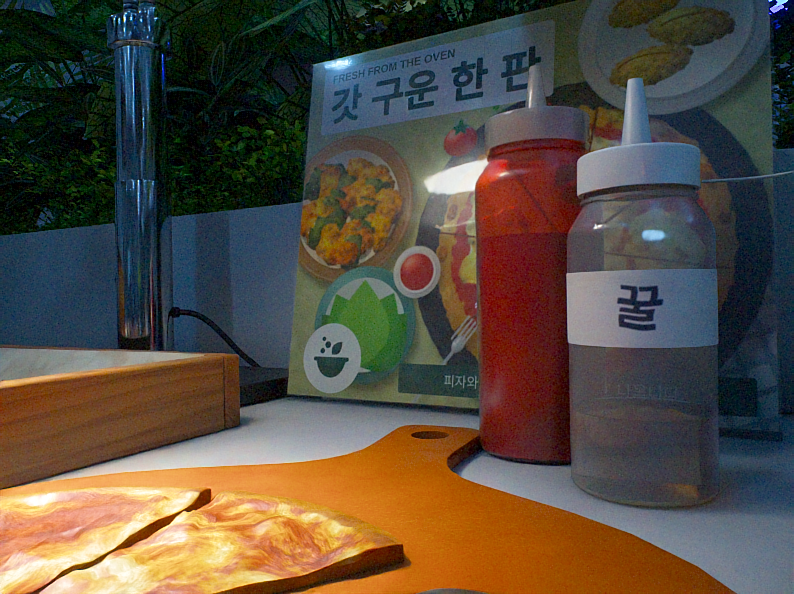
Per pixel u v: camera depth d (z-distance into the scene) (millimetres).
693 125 411
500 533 210
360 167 539
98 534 199
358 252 527
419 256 498
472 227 479
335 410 489
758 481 290
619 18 446
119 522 210
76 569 179
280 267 662
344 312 525
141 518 215
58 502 234
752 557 209
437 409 485
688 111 414
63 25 859
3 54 959
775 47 501
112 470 330
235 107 733
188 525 205
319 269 545
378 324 507
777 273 442
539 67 471
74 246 833
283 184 755
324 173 558
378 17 571
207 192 790
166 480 278
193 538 196
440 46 517
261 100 940
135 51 608
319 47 820
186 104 836
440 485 264
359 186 537
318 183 559
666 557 189
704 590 168
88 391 337
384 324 505
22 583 169
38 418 313
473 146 489
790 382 439
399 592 170
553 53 467
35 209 1132
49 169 935
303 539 195
